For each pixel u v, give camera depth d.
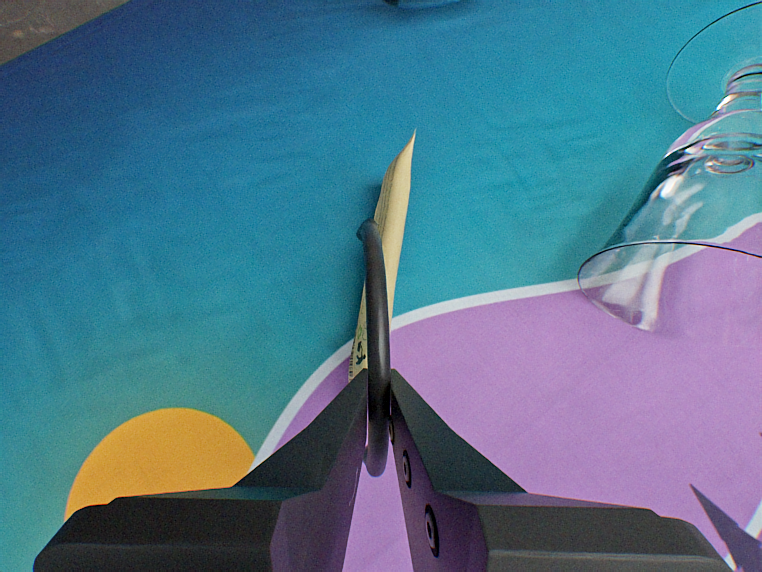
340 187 0.274
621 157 0.288
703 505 0.236
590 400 0.247
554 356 0.253
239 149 0.278
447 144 0.285
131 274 0.255
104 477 0.227
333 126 0.285
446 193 0.276
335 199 0.272
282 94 0.290
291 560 0.052
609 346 0.256
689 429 0.245
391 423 0.110
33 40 0.286
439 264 0.264
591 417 0.245
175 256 0.259
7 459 0.227
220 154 0.277
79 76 0.287
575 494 0.234
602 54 0.309
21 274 0.252
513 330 0.256
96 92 0.284
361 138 0.284
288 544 0.051
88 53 0.291
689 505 0.235
